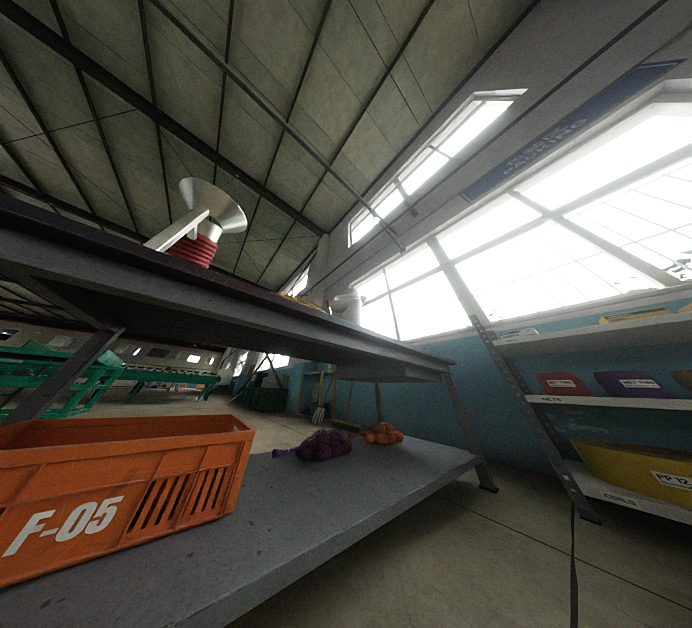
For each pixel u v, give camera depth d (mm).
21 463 246
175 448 341
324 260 5501
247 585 231
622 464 611
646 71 1323
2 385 1187
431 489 520
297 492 443
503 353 1152
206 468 357
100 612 195
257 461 618
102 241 271
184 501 323
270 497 417
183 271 328
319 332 532
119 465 298
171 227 483
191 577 235
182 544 283
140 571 240
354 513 376
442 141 3383
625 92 1369
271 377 4678
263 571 248
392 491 470
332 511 379
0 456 240
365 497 436
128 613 196
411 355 852
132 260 303
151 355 24067
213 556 266
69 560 239
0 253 231
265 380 5026
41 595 208
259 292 412
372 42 3176
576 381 770
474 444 843
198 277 342
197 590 221
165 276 343
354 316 780
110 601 205
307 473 547
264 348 918
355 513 377
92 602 204
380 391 1407
